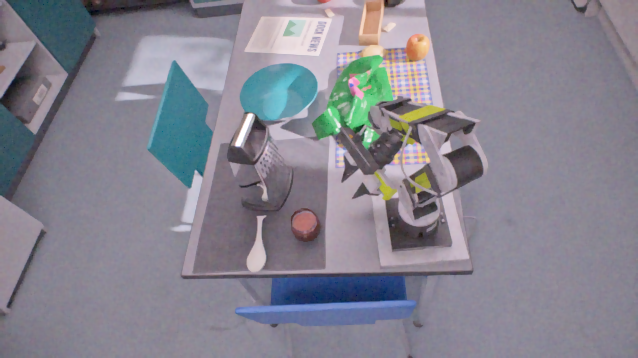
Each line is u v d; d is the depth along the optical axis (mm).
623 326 1490
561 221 1742
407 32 1442
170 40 2857
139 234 1997
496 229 1762
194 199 2069
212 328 1691
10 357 1740
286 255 1029
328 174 1150
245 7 1665
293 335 1631
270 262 1024
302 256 1021
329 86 1345
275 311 891
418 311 1429
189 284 1814
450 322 1578
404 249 967
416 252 969
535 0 2563
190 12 3017
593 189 1804
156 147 1244
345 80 1309
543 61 2267
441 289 1652
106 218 2078
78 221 2091
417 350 1539
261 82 1336
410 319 1604
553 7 2504
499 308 1582
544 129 2015
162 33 2917
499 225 1770
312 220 1030
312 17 1567
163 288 1821
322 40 1475
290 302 1246
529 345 1497
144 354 1670
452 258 949
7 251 1836
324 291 1250
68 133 2469
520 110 2100
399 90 1291
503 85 2210
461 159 627
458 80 2275
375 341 1577
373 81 1313
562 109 2068
